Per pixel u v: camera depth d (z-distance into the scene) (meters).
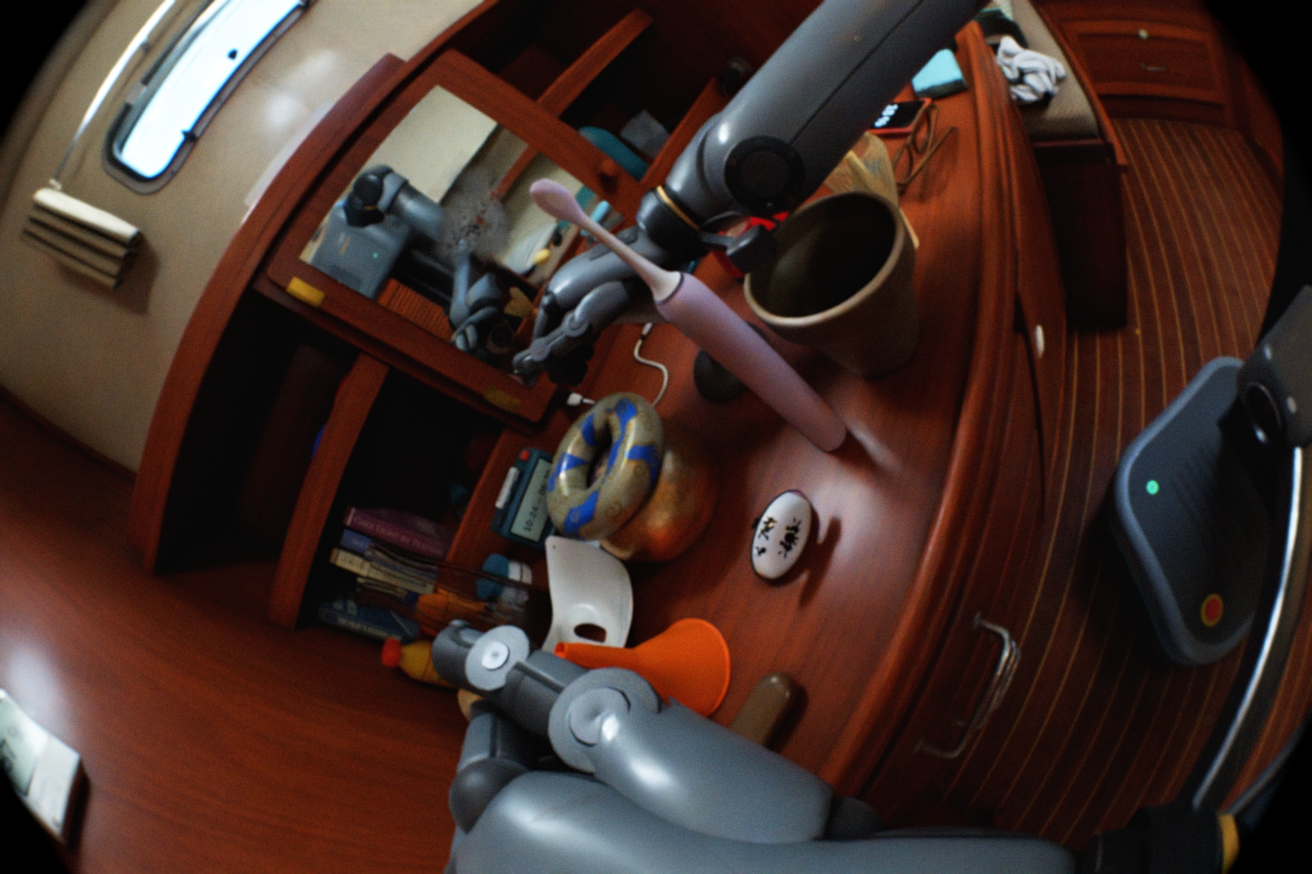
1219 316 0.367
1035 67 0.344
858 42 0.139
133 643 0.185
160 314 0.356
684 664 0.274
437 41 0.378
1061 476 0.691
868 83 0.154
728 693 0.272
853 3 0.129
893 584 0.225
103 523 0.254
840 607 0.244
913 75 0.152
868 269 0.280
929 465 0.237
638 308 0.350
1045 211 0.492
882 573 0.234
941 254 0.278
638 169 0.652
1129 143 0.576
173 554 0.346
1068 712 0.484
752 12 0.488
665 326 0.538
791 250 0.289
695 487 0.338
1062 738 0.466
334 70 0.372
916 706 0.209
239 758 0.191
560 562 0.421
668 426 0.366
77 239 0.156
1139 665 0.400
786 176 0.194
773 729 0.225
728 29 0.542
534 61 0.700
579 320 0.315
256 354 0.479
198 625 0.289
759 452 0.346
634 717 0.070
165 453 0.293
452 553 0.535
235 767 0.180
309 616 0.472
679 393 0.458
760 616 0.283
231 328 0.342
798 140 0.181
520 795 0.056
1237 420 0.228
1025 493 0.324
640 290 0.317
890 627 0.215
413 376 0.477
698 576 0.339
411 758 0.338
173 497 0.316
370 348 0.442
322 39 0.329
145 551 0.276
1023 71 0.377
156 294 0.340
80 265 0.174
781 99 0.171
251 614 0.382
